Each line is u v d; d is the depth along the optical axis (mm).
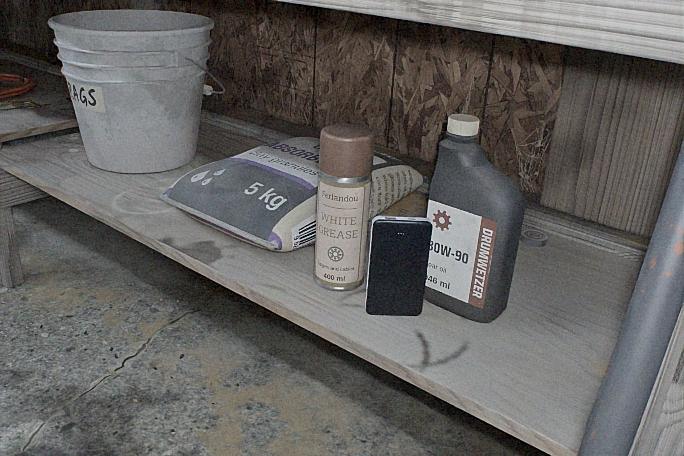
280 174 921
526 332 755
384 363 701
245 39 1490
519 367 692
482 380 669
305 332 1258
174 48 1062
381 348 711
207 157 1251
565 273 896
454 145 722
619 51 420
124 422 1003
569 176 1038
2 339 1178
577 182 1033
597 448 376
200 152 1276
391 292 756
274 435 998
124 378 1100
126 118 1089
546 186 1068
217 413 1035
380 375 1149
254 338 1230
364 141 742
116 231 1612
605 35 422
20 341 1176
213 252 894
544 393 654
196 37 1092
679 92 899
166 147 1144
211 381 1107
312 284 830
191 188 924
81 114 1117
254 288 812
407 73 1243
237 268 857
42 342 1177
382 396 1097
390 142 1317
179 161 1181
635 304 363
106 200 1036
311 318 758
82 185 1088
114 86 1058
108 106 1078
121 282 1389
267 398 1076
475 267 733
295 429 1013
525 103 1111
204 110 1534
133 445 960
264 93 1503
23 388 1059
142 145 1121
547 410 630
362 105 1334
